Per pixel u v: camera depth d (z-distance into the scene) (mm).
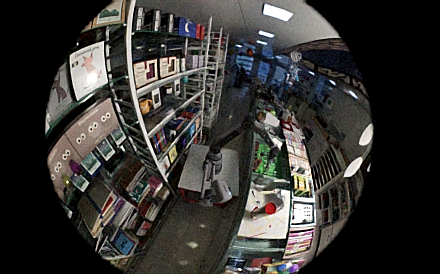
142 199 717
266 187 769
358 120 653
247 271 240
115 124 422
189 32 579
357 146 655
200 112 1393
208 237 1046
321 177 1475
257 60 6416
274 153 677
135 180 623
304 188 801
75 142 202
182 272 522
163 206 1077
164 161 939
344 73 539
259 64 6577
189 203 1443
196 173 1081
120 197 486
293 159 1147
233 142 2535
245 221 626
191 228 1136
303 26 272
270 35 849
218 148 867
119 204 457
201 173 1087
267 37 990
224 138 795
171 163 1098
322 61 1400
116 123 427
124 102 478
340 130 1366
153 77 518
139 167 673
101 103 307
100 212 262
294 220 579
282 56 2125
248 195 802
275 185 737
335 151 1187
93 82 201
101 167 438
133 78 374
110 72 375
